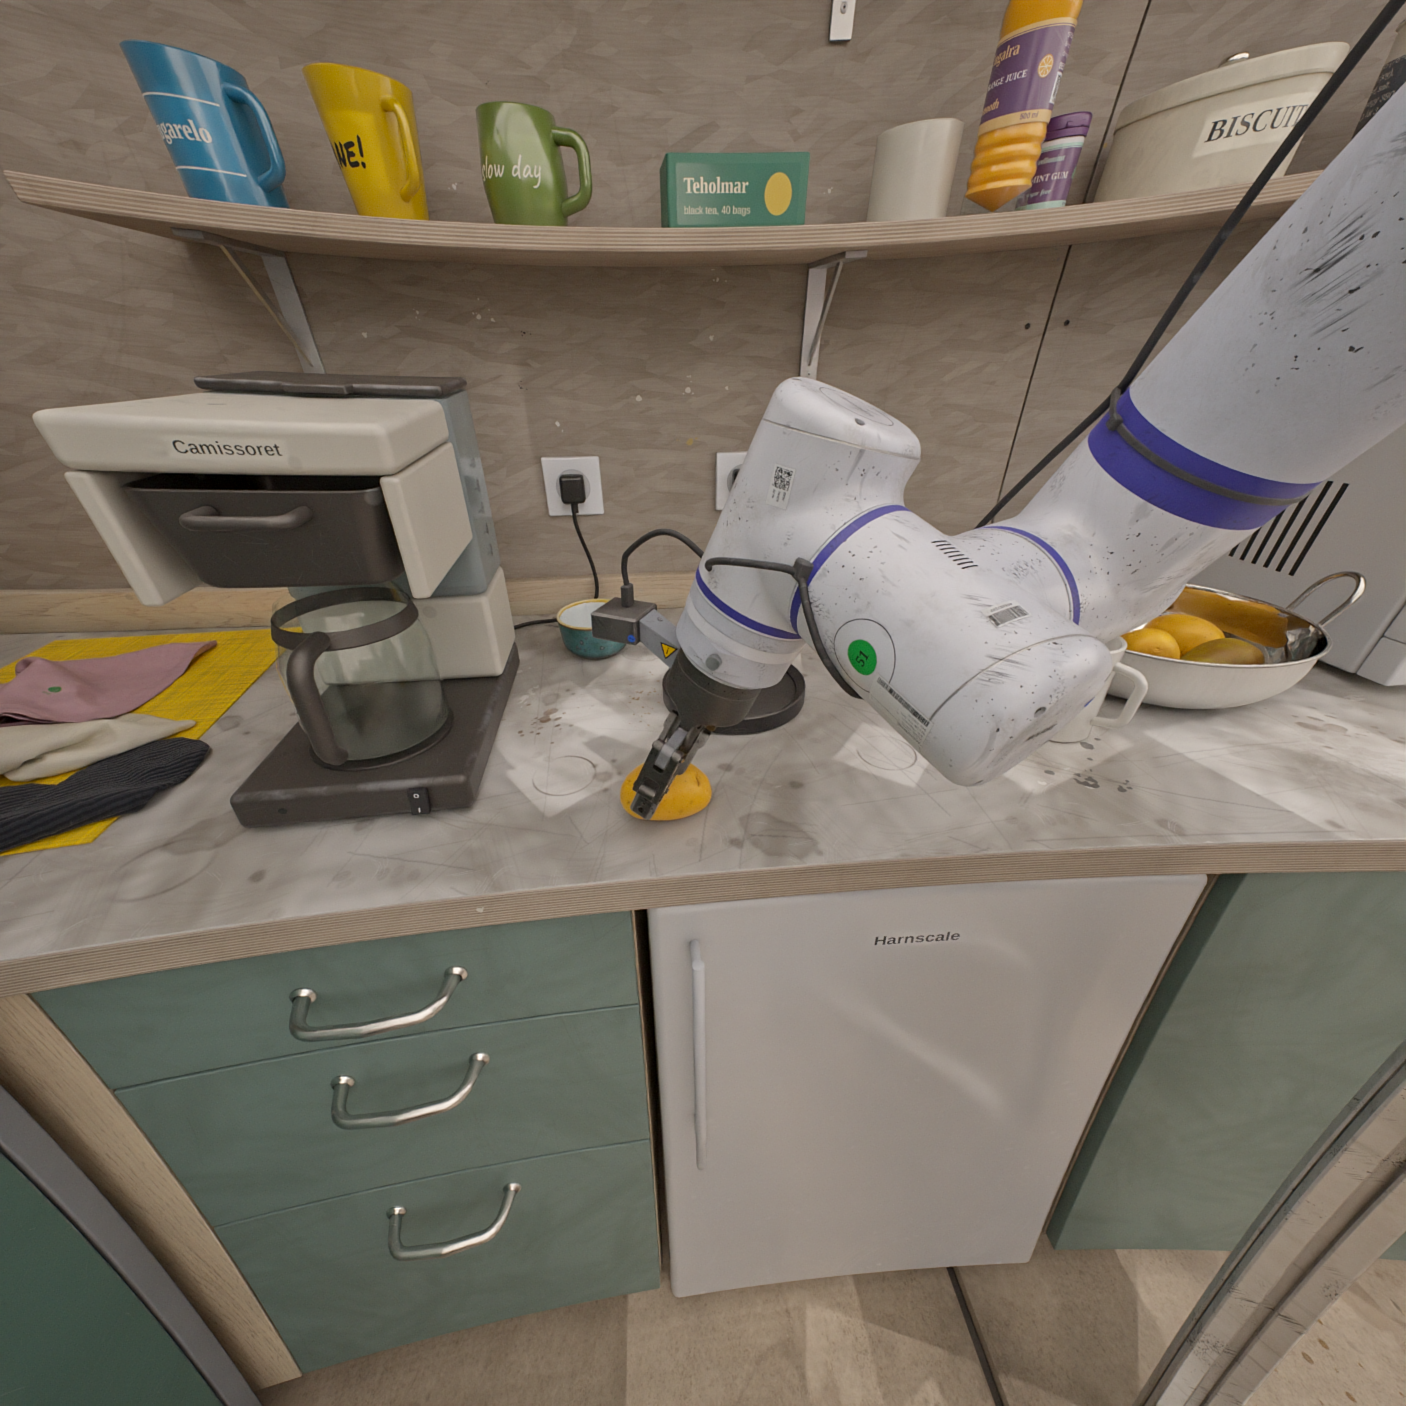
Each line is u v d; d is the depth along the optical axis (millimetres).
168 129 629
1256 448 308
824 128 771
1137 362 364
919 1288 1038
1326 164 855
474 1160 746
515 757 676
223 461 446
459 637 707
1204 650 756
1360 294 272
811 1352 984
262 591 953
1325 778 639
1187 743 687
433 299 811
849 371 896
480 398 868
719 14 721
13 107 725
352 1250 799
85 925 511
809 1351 984
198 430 436
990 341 898
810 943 632
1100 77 784
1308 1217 637
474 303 816
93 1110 617
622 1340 994
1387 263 266
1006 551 344
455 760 599
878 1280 1042
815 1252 964
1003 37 644
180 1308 754
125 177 748
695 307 839
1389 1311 1073
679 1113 760
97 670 841
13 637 950
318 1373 995
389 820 595
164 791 643
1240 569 892
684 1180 835
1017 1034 740
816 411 346
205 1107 638
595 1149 767
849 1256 979
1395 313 270
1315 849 573
